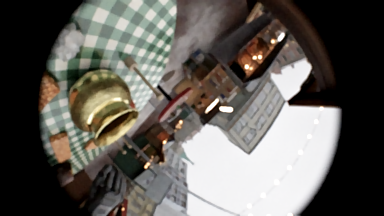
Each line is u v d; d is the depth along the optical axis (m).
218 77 2.689
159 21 0.120
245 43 3.252
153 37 0.145
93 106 0.075
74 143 0.128
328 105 0.320
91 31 0.052
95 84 0.075
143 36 0.126
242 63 5.886
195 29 1.676
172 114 1.518
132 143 1.597
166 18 0.123
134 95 0.264
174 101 1.054
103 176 0.100
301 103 0.705
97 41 0.069
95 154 0.269
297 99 0.839
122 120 0.147
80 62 0.067
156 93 0.144
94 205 0.061
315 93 0.519
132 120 0.152
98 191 0.081
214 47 3.576
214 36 2.648
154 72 0.258
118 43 0.100
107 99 0.089
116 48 0.104
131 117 0.149
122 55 0.125
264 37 5.232
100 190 0.083
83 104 0.066
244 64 5.893
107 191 0.090
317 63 0.323
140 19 0.093
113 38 0.086
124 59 0.136
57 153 0.069
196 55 2.972
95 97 0.075
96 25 0.052
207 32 2.121
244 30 3.458
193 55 2.740
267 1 0.325
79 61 0.064
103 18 0.052
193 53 2.732
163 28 0.142
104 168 0.107
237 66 3.741
